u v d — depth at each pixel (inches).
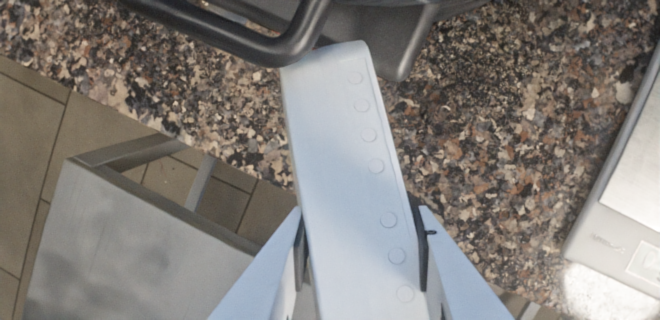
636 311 16.74
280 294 5.48
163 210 24.40
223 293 24.62
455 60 16.19
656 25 15.21
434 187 16.89
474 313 4.73
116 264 25.07
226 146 17.46
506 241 16.90
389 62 10.28
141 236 24.66
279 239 6.53
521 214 16.70
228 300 5.08
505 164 16.51
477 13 15.88
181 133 17.57
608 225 15.80
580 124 16.03
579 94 15.89
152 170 56.06
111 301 25.46
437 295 5.65
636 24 15.30
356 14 10.20
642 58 15.44
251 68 16.96
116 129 55.82
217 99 17.25
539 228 16.70
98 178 24.46
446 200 16.91
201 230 24.31
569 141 16.16
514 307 53.90
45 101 56.35
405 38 10.17
